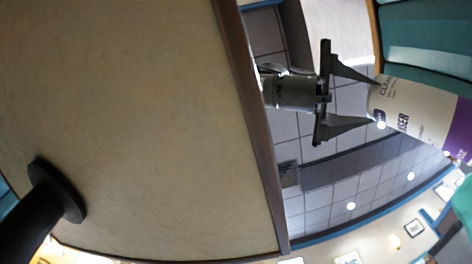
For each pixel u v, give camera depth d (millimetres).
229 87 116
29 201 105
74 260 2360
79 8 83
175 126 127
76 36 92
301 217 3174
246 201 162
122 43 100
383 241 2539
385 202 3274
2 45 75
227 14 91
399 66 329
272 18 1737
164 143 133
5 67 88
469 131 79
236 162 142
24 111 114
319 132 244
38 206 112
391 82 179
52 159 142
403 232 2429
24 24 75
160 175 147
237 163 142
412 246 2032
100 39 96
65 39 92
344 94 2119
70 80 107
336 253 2844
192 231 185
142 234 194
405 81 165
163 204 164
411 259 1818
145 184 152
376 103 198
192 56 107
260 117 119
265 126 122
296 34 1483
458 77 161
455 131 96
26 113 115
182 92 117
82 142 132
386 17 298
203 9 94
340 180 2722
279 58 1936
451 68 168
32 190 119
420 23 202
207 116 125
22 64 92
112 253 239
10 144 134
